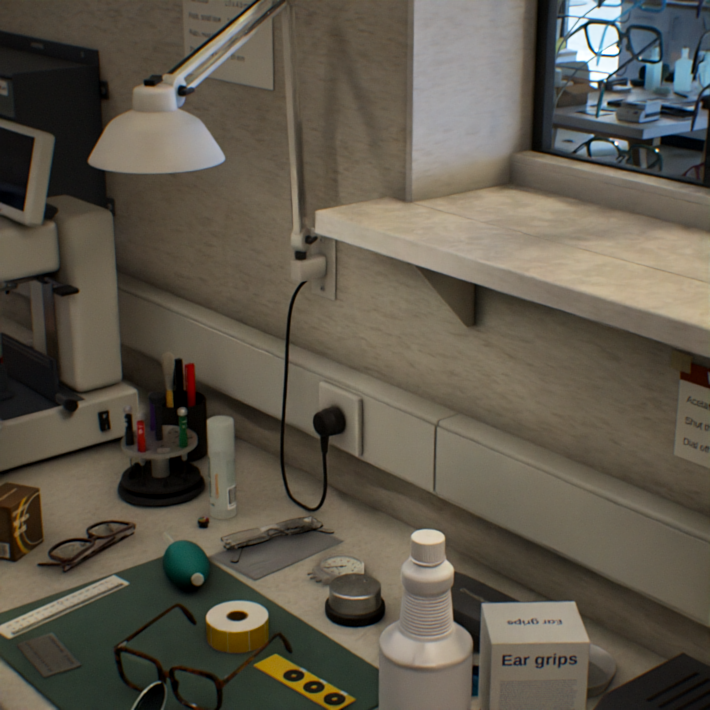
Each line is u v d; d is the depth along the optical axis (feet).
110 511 6.223
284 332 6.527
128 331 7.378
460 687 4.206
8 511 5.699
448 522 5.898
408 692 4.177
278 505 6.283
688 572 4.753
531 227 5.259
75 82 7.242
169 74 4.715
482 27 5.634
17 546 5.769
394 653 4.182
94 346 6.813
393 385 5.988
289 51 5.670
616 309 4.410
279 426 6.724
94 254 6.682
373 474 6.230
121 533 6.022
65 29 7.498
